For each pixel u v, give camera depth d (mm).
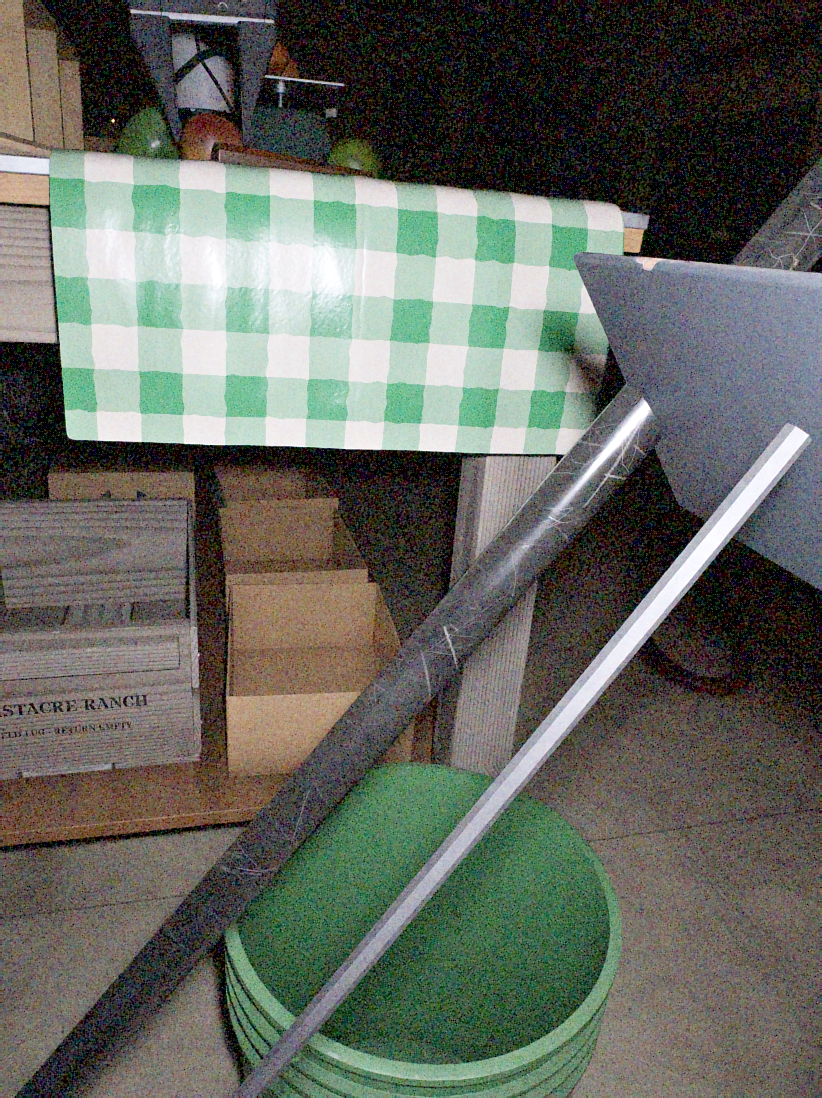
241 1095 201
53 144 1060
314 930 747
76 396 549
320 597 1163
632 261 204
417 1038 845
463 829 179
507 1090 480
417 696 276
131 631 840
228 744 884
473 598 268
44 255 576
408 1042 845
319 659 1158
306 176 547
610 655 167
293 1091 512
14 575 1202
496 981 769
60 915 973
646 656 1690
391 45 7186
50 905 986
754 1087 833
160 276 531
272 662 1140
